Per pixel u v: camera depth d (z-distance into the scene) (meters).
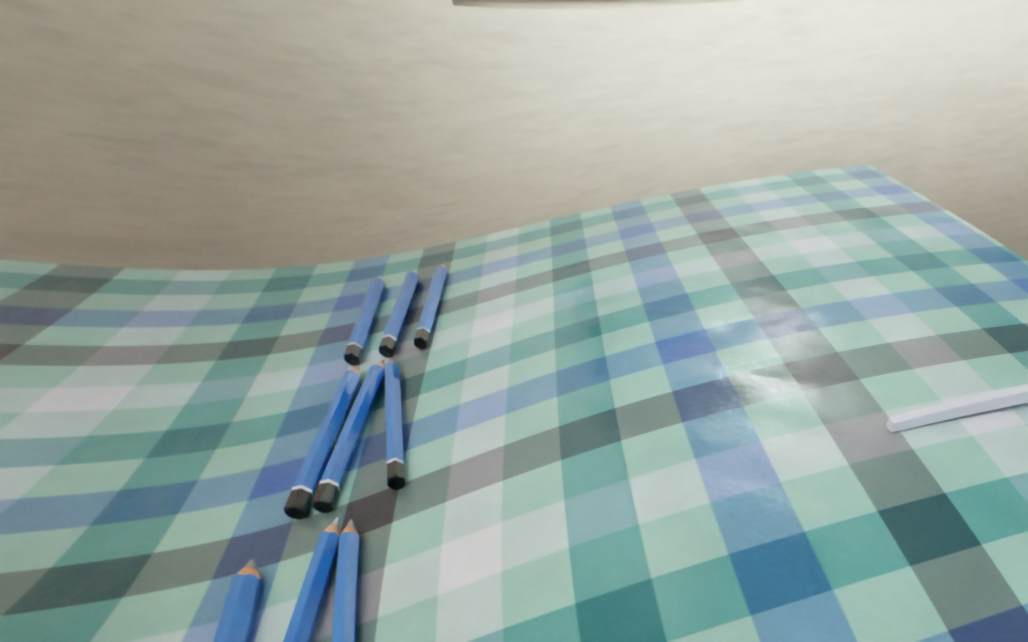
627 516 0.261
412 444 0.309
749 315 0.364
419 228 0.572
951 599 0.230
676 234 0.469
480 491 0.279
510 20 0.487
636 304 0.386
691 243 0.453
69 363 0.372
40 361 0.371
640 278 0.414
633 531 0.256
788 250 0.431
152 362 0.378
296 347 0.394
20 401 0.343
